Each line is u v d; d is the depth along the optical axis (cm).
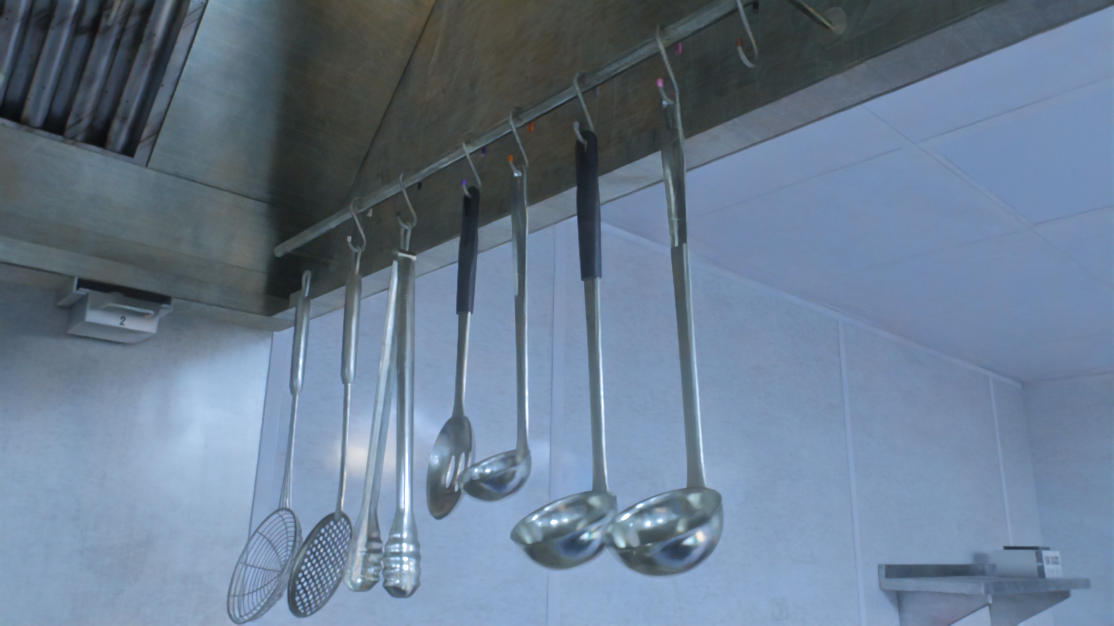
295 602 90.1
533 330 171.8
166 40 104.3
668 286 206.0
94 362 114.1
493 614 151.8
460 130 103.2
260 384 129.5
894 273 225.9
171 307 113.3
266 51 107.0
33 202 102.0
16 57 94.8
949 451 302.1
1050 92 136.2
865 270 223.6
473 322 161.3
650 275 201.9
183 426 120.5
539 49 94.0
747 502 211.7
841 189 174.0
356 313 97.2
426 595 143.0
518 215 77.4
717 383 212.5
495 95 98.8
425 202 106.1
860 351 269.4
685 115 68.4
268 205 117.3
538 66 93.4
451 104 106.1
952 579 246.3
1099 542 334.1
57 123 102.9
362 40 112.5
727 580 200.2
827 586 229.9
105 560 110.5
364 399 141.8
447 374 154.7
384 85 117.3
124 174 105.6
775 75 62.3
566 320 179.1
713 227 195.8
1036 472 355.8
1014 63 128.3
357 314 97.3
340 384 139.2
